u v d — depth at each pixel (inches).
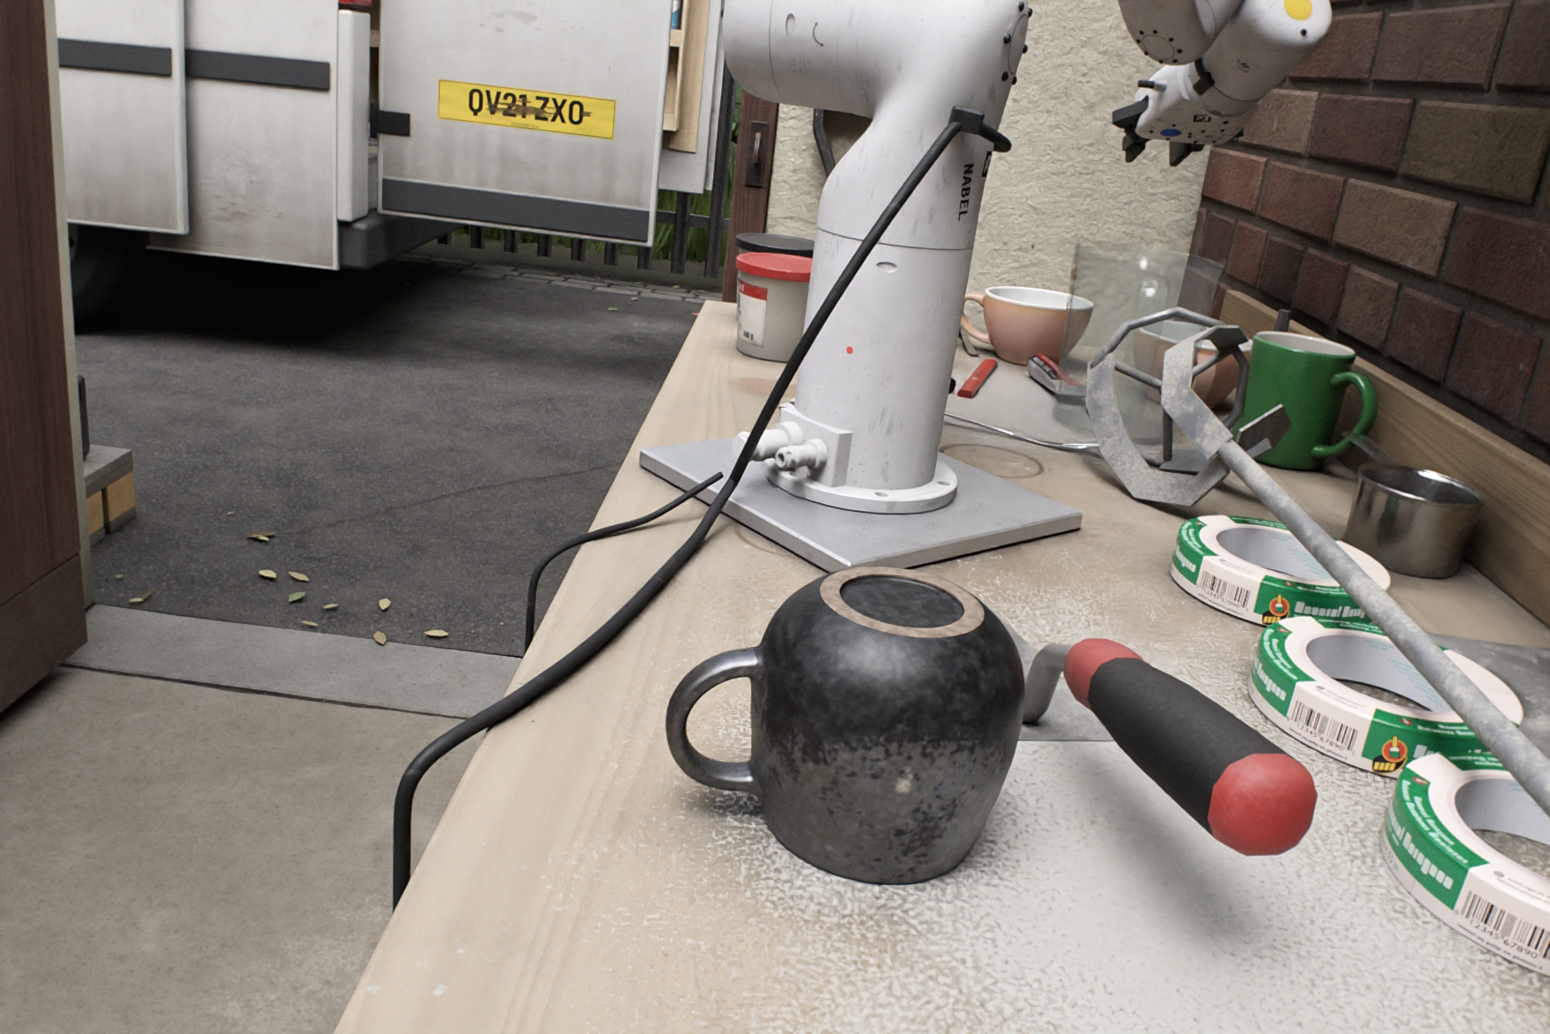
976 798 15.86
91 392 126.36
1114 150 62.35
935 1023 13.98
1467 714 18.30
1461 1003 15.17
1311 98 49.36
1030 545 29.21
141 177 134.63
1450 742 20.05
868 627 15.55
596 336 176.58
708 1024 13.62
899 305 27.43
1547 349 31.71
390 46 136.77
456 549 99.33
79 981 51.34
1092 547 29.58
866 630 15.51
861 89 26.75
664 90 137.05
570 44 135.77
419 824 64.72
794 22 26.54
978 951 15.23
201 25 131.09
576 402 142.99
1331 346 39.00
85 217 136.44
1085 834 17.93
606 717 19.54
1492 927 16.17
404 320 171.69
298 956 54.57
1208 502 34.09
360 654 81.03
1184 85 44.87
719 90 199.01
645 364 164.62
